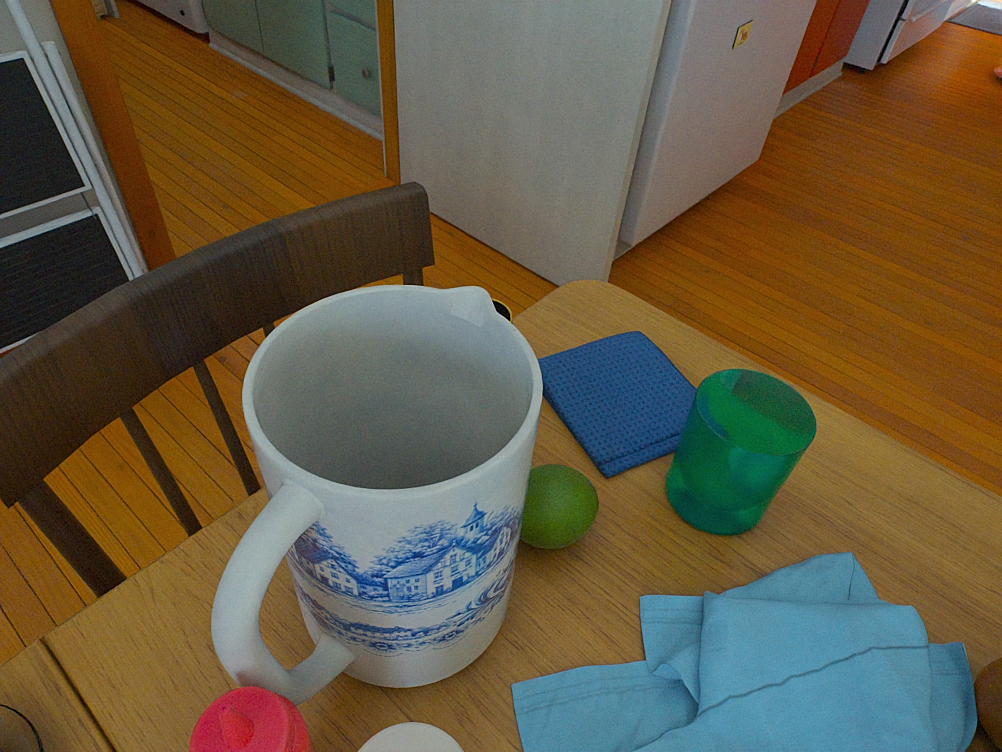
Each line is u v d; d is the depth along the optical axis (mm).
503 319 382
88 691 443
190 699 442
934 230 2325
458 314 402
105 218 1459
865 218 2356
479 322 397
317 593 382
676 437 613
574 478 512
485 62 1750
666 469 595
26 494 488
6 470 467
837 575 506
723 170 2165
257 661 316
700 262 2121
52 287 1429
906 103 3059
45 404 482
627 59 1476
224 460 1494
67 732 426
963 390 1782
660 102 1675
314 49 2563
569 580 515
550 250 1926
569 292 762
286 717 299
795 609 471
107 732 428
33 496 492
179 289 543
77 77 1405
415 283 702
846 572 508
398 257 673
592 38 1509
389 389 454
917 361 1851
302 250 610
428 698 450
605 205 1713
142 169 1583
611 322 729
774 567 533
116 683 447
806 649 453
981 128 2914
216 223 2121
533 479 509
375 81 2414
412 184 650
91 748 420
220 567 507
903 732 407
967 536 564
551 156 1754
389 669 424
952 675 470
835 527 563
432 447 497
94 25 1366
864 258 2185
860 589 520
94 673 451
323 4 2422
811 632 459
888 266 2160
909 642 453
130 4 3373
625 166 1615
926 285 2099
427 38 1847
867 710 421
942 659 479
